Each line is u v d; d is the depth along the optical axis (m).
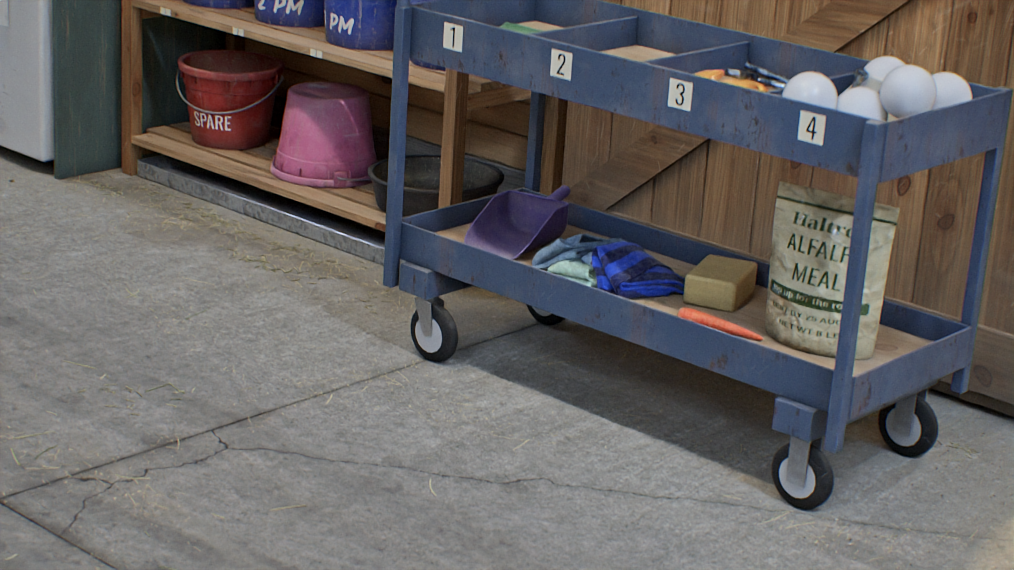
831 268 3.552
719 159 4.338
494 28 3.761
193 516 3.337
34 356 3.982
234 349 4.089
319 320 4.286
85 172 5.233
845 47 4.061
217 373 3.957
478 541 3.315
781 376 3.466
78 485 3.424
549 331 4.311
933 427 3.716
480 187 4.635
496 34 3.761
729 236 4.363
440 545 3.292
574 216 4.257
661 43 4.002
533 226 4.185
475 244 4.069
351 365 4.045
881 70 3.536
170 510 3.354
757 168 4.277
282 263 4.638
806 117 3.319
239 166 5.004
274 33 4.794
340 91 4.935
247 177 4.924
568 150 4.633
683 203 4.431
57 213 4.897
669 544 3.350
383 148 5.149
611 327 3.713
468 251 3.930
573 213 4.257
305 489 3.467
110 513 3.328
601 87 3.611
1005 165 3.868
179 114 5.422
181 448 3.599
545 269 3.972
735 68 3.840
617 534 3.374
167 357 4.023
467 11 4.054
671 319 3.610
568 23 4.158
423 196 4.596
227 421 3.730
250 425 3.719
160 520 3.315
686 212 4.431
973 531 3.475
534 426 3.801
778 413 3.465
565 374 4.072
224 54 5.286
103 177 5.221
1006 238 3.898
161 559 3.182
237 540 3.263
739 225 4.338
